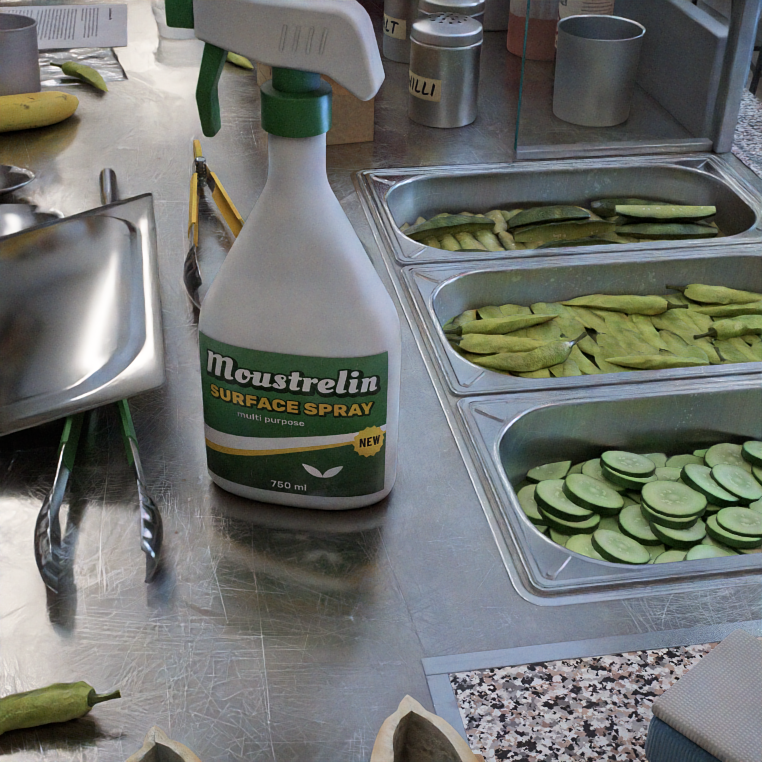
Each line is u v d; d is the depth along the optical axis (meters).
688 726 0.479
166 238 0.919
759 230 0.953
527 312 0.892
